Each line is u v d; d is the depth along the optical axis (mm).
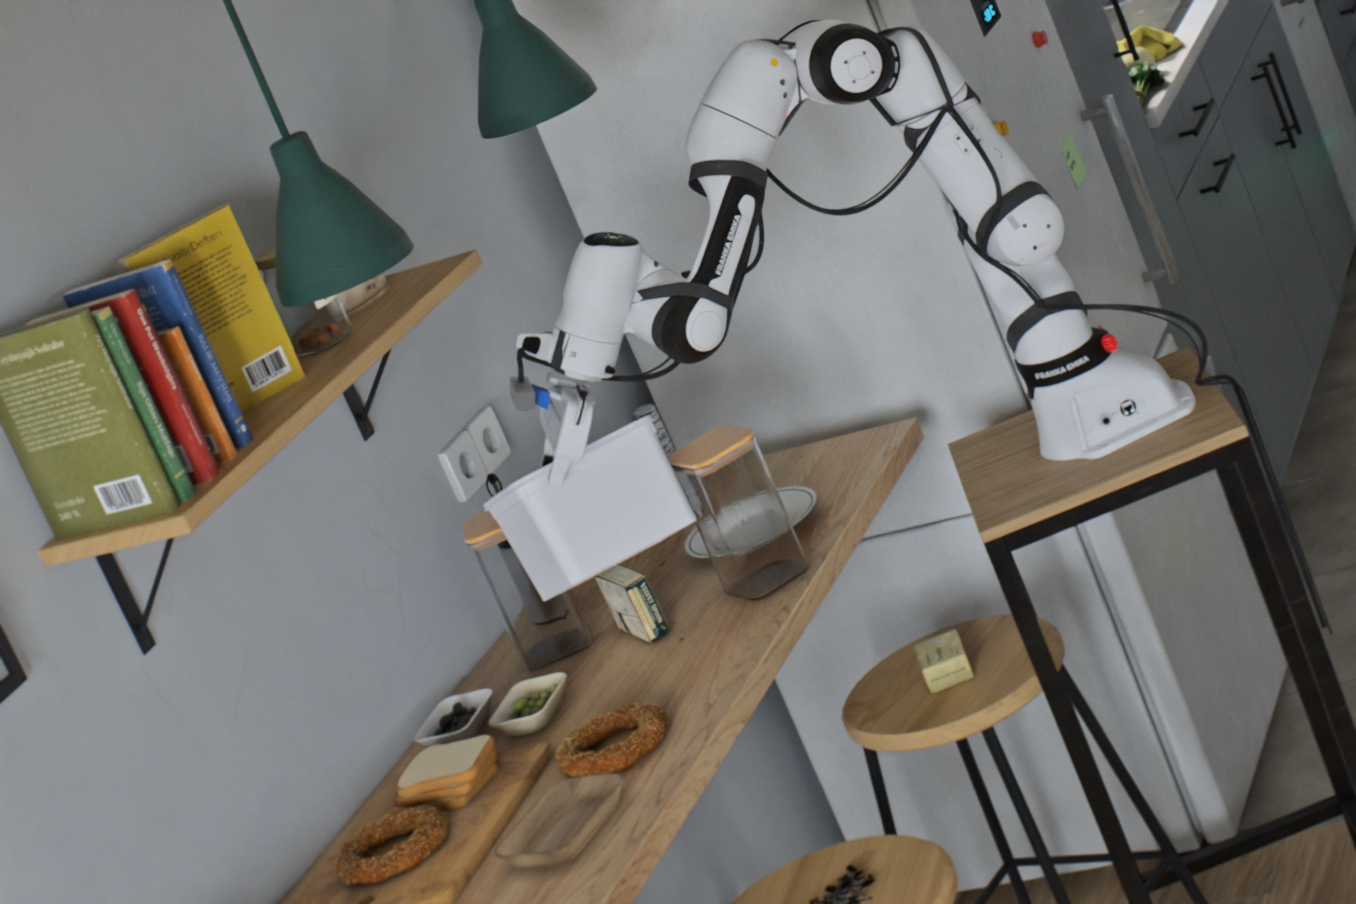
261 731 3299
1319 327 5939
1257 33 6192
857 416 4198
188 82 3573
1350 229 6454
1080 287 4272
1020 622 3572
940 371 4127
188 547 3286
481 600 3821
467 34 4257
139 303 3026
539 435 4094
